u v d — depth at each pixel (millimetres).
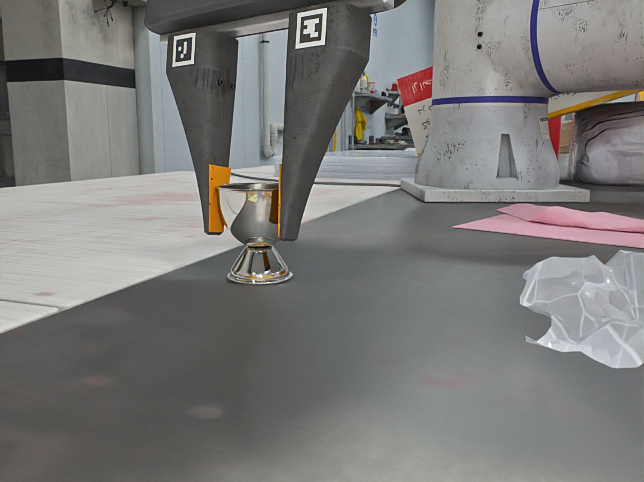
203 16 342
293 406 185
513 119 768
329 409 183
